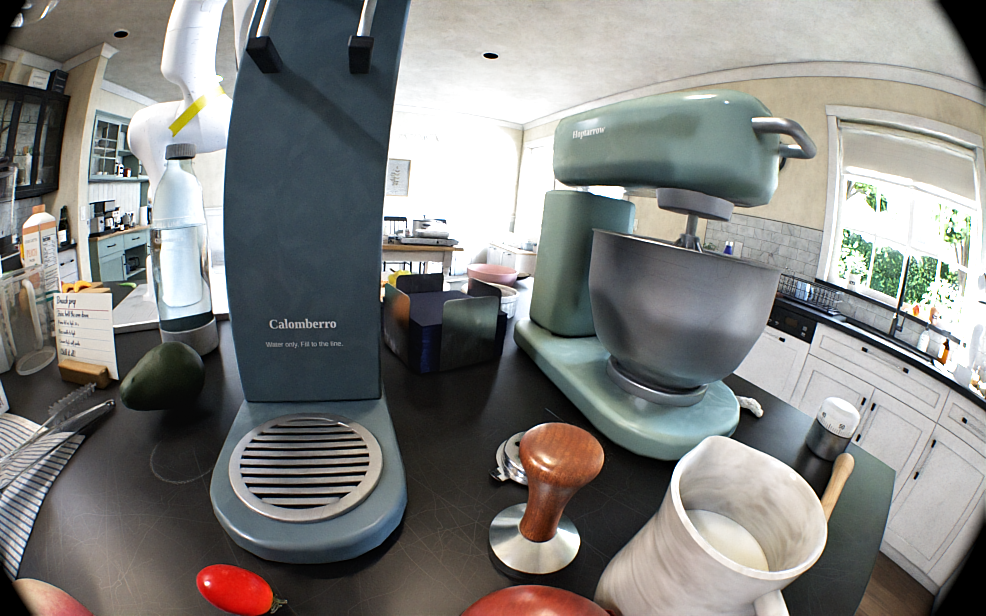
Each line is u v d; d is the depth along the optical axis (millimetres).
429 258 2876
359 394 275
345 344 259
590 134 355
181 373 222
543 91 3422
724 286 220
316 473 184
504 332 450
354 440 227
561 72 2786
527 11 1757
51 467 82
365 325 260
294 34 170
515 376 411
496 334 442
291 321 237
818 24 712
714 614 62
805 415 316
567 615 82
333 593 128
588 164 368
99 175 1576
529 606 88
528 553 159
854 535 113
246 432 206
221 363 334
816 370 1098
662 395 297
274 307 229
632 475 247
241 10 245
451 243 2895
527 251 4826
